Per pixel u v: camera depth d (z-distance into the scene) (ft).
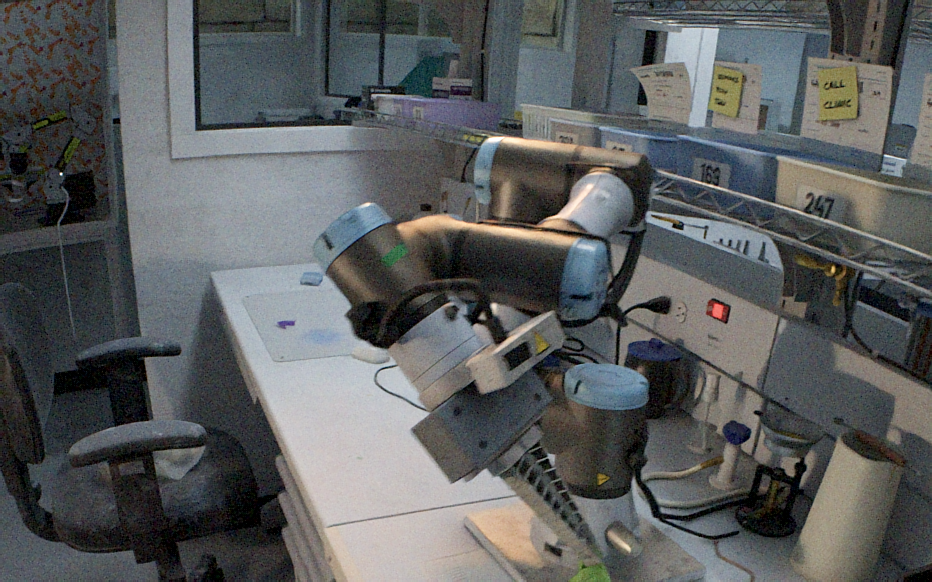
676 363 4.067
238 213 6.317
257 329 5.069
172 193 5.972
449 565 2.901
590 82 6.495
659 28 6.643
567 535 2.003
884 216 2.001
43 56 7.954
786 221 2.315
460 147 6.525
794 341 3.427
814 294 3.388
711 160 2.535
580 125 3.193
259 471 7.820
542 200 2.420
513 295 1.954
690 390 4.088
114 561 7.415
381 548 2.961
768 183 2.415
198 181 6.011
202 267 6.448
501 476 1.943
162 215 6.040
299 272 6.454
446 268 1.955
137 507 4.565
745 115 3.049
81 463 4.193
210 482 5.250
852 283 3.351
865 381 3.105
